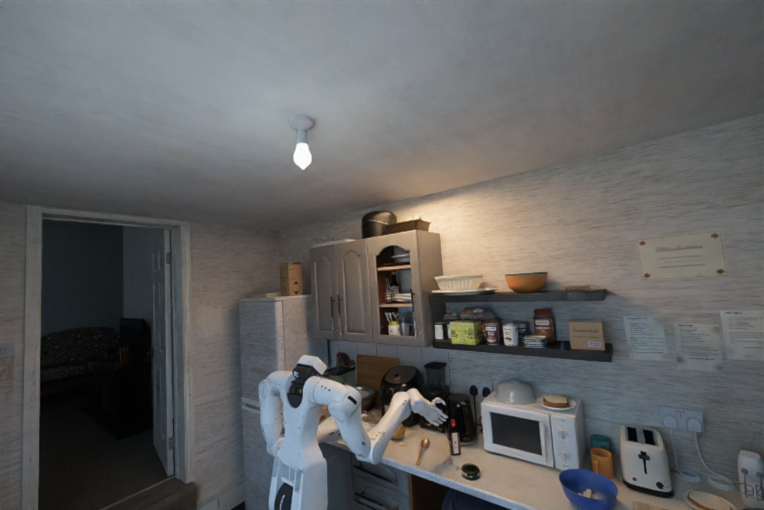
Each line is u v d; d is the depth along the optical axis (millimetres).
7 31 712
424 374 2297
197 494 2545
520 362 1916
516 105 1175
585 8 758
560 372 1789
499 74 988
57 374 4748
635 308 1598
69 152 1290
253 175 1682
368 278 2227
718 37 884
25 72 839
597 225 1700
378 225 2248
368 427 1805
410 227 2042
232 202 2196
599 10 767
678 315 1502
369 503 1852
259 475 2539
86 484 2563
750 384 1362
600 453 1526
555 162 1797
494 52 889
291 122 1141
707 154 1455
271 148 1376
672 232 1521
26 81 872
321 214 2753
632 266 1608
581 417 1652
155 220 2489
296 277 2654
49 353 5089
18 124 1070
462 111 1191
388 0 702
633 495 1339
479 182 2085
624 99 1182
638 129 1444
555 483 1446
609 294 1662
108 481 2585
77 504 2318
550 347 1645
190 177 1652
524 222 1919
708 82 1103
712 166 1445
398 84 1003
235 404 2850
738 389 1383
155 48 790
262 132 1235
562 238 1797
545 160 1756
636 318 1594
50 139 1179
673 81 1085
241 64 866
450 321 2061
